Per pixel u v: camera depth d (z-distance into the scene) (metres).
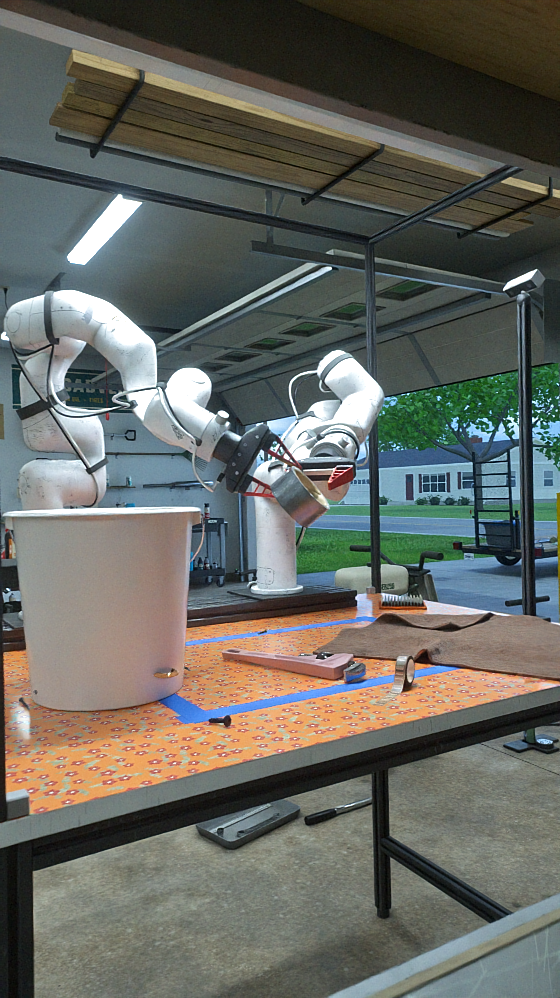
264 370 7.322
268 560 1.671
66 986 1.712
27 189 3.947
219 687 1.045
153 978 1.729
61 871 2.225
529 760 3.033
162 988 1.694
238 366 7.328
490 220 3.683
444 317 5.383
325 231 1.880
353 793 2.735
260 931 1.898
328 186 3.195
